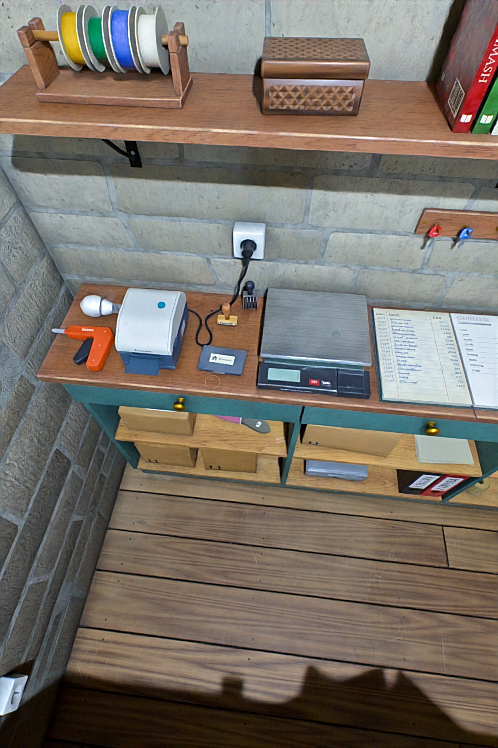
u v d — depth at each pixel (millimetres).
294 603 1432
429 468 1286
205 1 564
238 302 1056
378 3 546
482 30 461
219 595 1446
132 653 1350
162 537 1560
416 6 544
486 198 765
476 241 851
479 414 864
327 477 1586
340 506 1626
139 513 1612
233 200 828
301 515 1606
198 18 581
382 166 736
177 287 1074
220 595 1446
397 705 1271
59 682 1286
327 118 546
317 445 1325
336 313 959
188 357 953
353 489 1566
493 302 992
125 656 1345
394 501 1637
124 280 1075
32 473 1029
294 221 856
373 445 1242
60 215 911
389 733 1235
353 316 953
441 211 789
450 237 850
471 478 1339
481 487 1491
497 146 508
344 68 498
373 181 762
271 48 520
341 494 1654
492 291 963
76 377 921
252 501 1638
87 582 1431
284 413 1012
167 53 555
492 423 876
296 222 858
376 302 1038
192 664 1332
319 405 893
